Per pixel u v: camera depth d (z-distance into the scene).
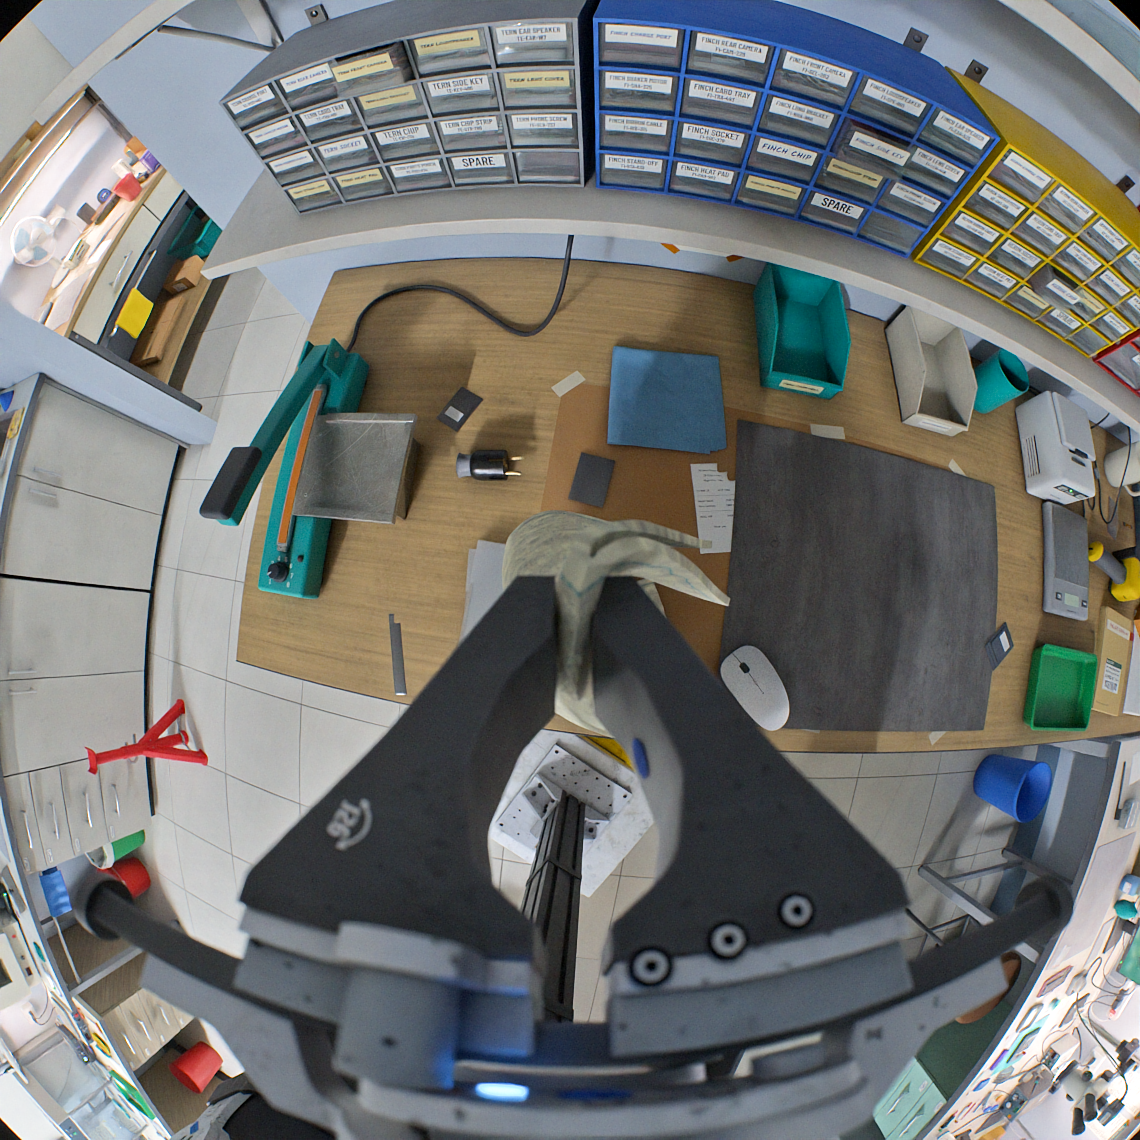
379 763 0.063
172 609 1.494
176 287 1.385
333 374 0.499
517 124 0.238
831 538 0.514
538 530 0.250
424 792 0.060
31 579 0.849
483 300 0.565
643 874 1.333
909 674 0.494
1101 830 0.531
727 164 0.254
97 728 1.116
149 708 1.461
